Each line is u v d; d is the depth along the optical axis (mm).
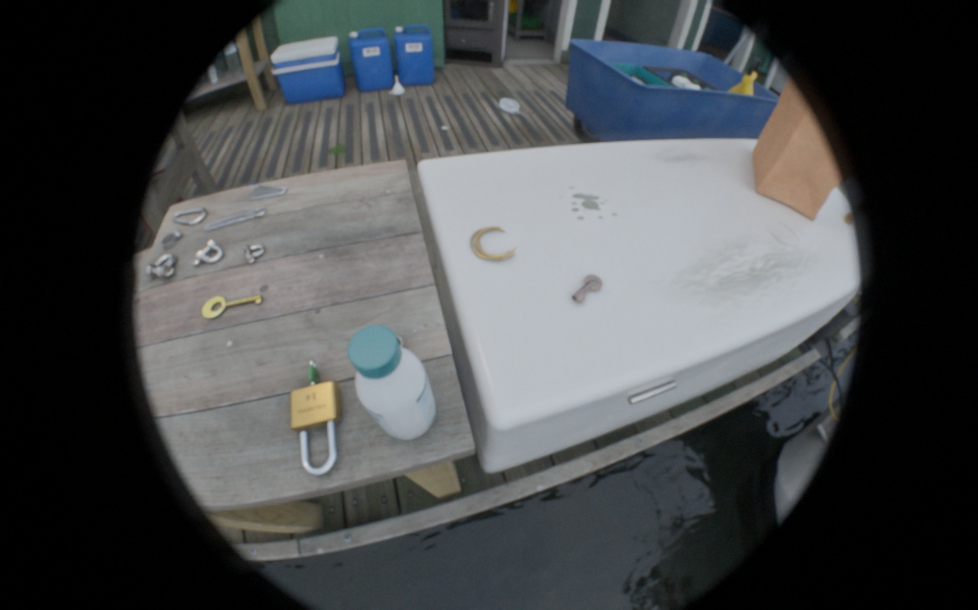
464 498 723
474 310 416
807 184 590
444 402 341
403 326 394
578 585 1424
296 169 1601
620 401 531
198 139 1821
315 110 2050
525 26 3389
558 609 1353
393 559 1450
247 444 296
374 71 2161
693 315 434
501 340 391
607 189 603
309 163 1645
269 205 519
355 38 2016
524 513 1627
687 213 578
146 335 352
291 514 584
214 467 276
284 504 571
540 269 467
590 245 505
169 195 924
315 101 2144
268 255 450
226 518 383
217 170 1596
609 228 533
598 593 1400
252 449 293
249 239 468
